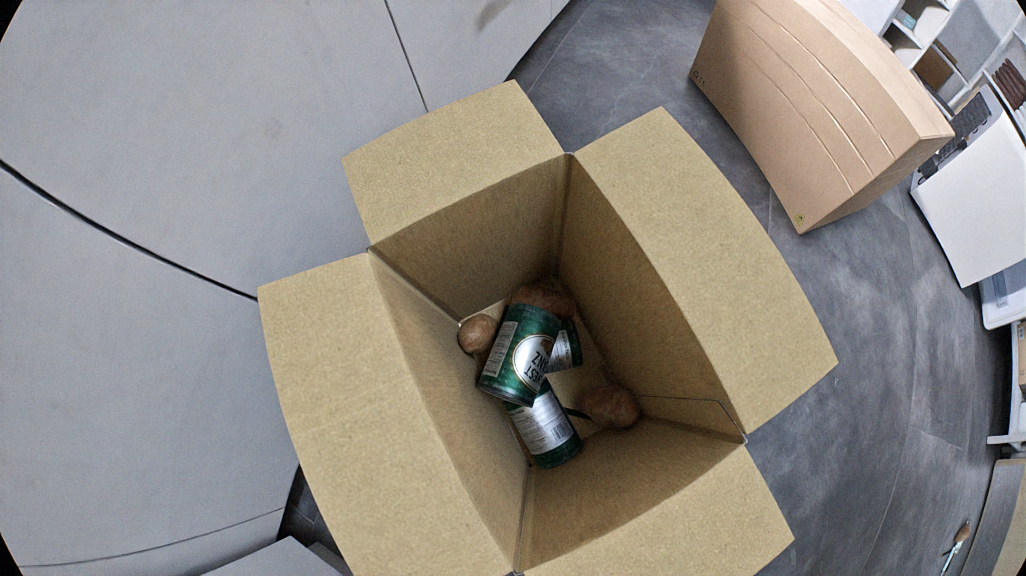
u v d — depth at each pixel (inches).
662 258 8.37
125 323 4.64
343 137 10.99
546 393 16.09
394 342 8.18
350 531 5.68
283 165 8.89
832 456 15.45
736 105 22.49
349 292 8.36
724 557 5.49
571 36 29.31
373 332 8.10
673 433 10.90
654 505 6.70
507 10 17.21
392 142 9.66
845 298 18.97
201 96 5.01
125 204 4.01
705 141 23.95
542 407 15.65
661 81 26.47
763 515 5.77
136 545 3.74
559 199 12.42
